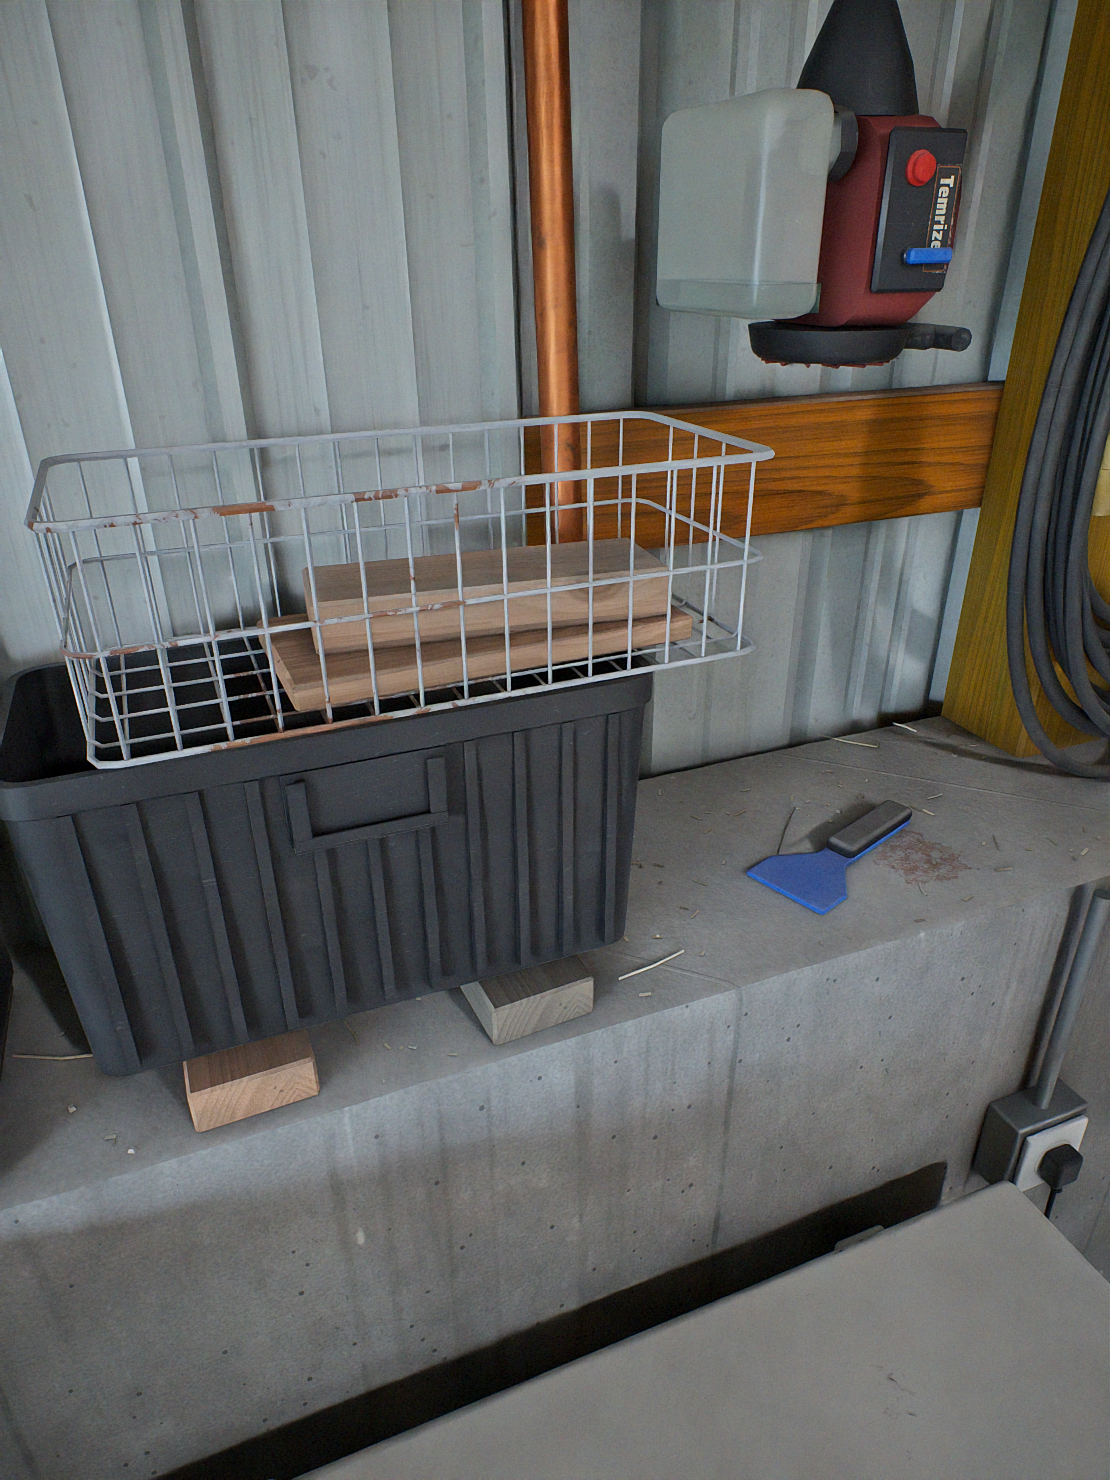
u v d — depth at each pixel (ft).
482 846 2.312
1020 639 3.176
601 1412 2.633
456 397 2.743
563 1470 2.509
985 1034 3.280
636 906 3.026
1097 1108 3.822
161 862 2.015
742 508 3.421
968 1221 3.133
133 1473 2.611
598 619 2.326
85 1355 2.364
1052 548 3.072
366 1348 2.756
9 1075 2.433
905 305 2.425
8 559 2.483
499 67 2.409
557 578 2.256
